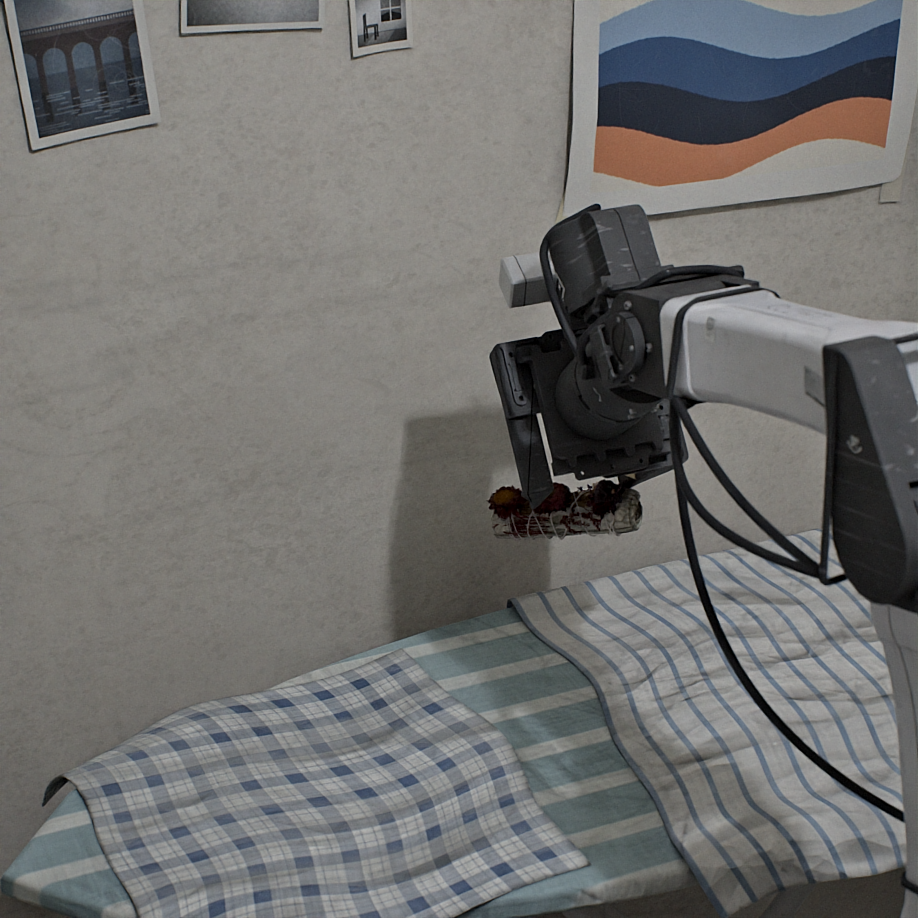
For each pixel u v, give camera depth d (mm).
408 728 1438
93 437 1459
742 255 1620
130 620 1535
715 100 1545
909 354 1012
